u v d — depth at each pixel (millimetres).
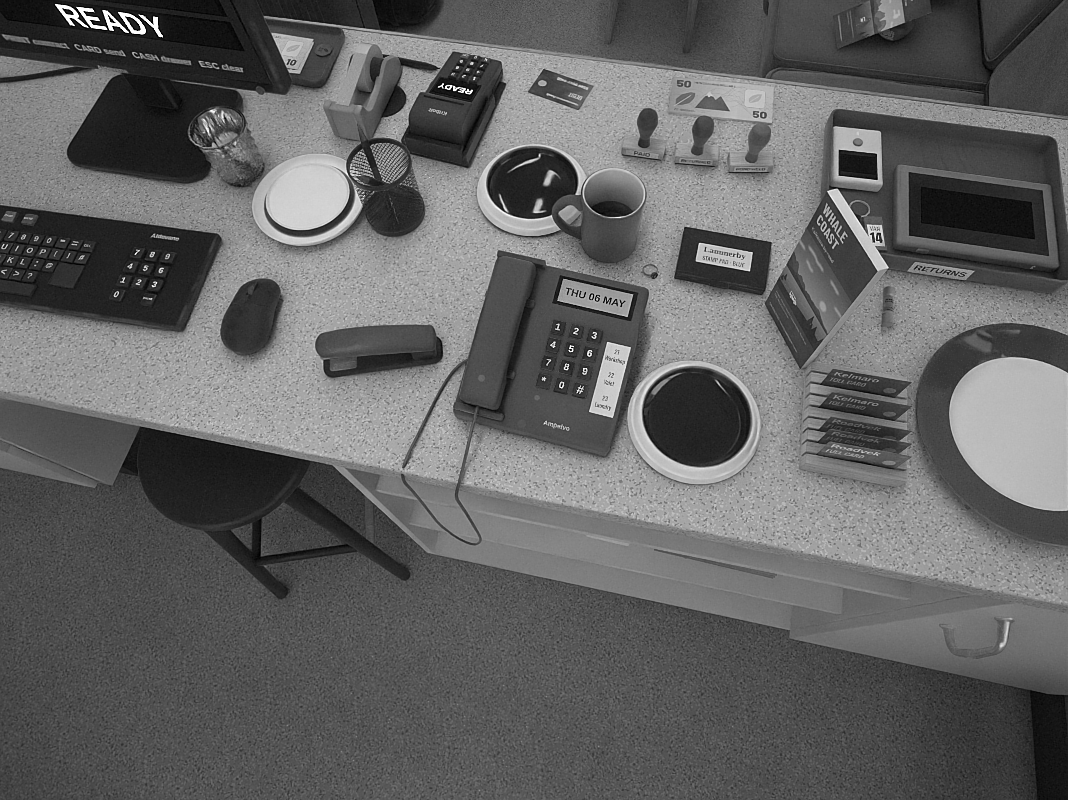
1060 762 1352
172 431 818
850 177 882
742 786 1423
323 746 1478
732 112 954
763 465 751
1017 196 861
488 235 887
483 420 760
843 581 958
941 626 924
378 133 964
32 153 969
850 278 645
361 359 811
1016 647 968
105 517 1700
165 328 835
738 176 913
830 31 1695
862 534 718
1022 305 821
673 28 2331
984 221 847
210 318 850
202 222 910
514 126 961
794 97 966
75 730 1506
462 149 908
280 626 1582
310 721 1499
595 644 1544
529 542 1243
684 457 750
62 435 1449
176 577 1634
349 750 1474
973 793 1405
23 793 1460
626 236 812
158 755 1481
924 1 1567
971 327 811
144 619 1598
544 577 1504
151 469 1070
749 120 947
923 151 916
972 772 1420
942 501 729
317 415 792
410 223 895
